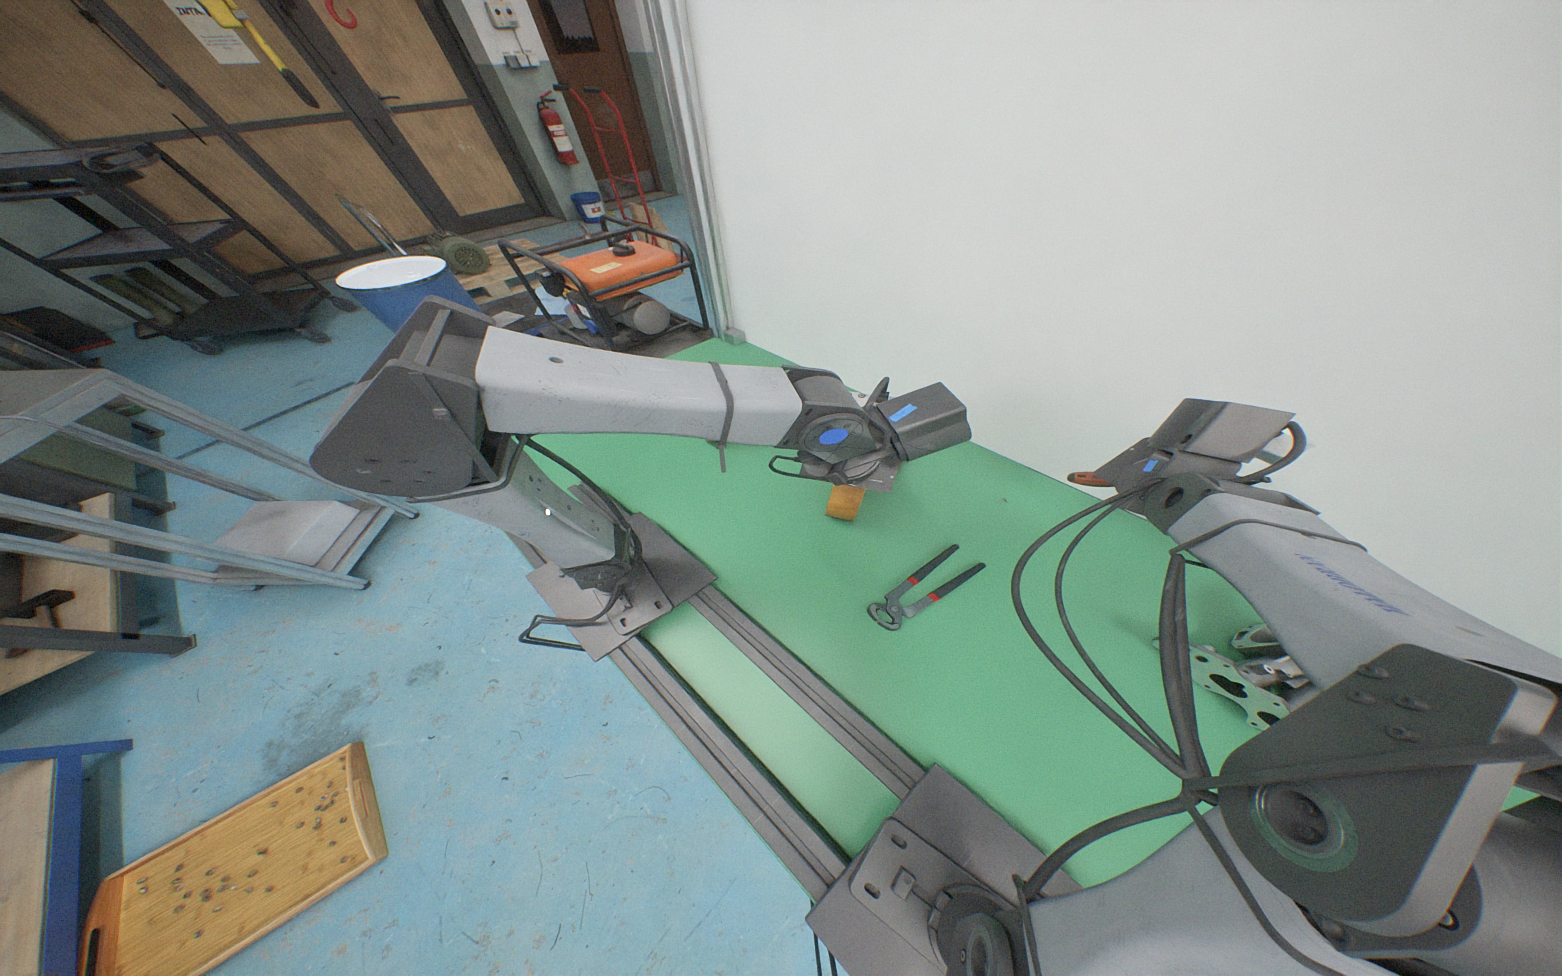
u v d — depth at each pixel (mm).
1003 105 398
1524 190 264
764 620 546
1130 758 433
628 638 494
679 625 545
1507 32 235
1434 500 399
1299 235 337
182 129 2578
